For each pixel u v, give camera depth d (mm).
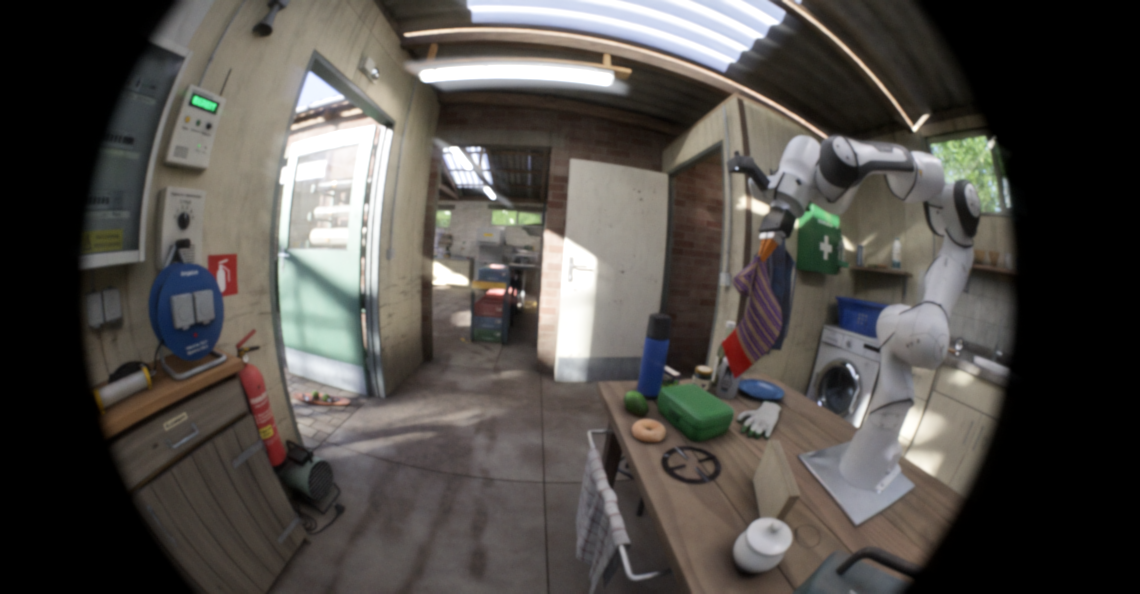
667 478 481
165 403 189
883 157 234
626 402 766
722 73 1557
